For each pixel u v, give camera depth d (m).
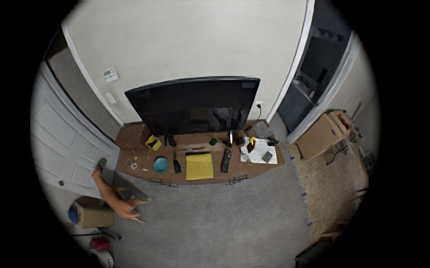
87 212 0.397
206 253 0.590
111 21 0.208
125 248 0.458
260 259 0.420
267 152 0.650
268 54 0.430
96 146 1.004
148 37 0.340
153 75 0.514
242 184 1.186
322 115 0.843
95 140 0.997
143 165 0.635
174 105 0.522
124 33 0.286
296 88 1.291
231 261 0.479
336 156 1.061
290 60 0.433
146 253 0.497
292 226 0.625
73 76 0.585
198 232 0.798
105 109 1.345
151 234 0.722
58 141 0.377
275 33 0.327
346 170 0.756
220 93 0.478
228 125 0.688
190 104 0.524
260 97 0.686
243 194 1.094
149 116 0.573
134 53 0.387
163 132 0.716
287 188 1.023
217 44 0.409
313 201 0.746
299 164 1.216
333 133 0.661
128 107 0.682
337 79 0.468
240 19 0.301
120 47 0.336
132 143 0.614
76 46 0.194
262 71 0.521
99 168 0.803
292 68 0.462
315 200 0.741
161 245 0.631
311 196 0.813
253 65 0.494
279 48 0.390
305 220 0.604
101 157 1.061
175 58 0.454
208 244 0.681
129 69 0.452
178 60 0.465
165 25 0.311
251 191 1.105
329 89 0.615
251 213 0.907
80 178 0.577
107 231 0.551
